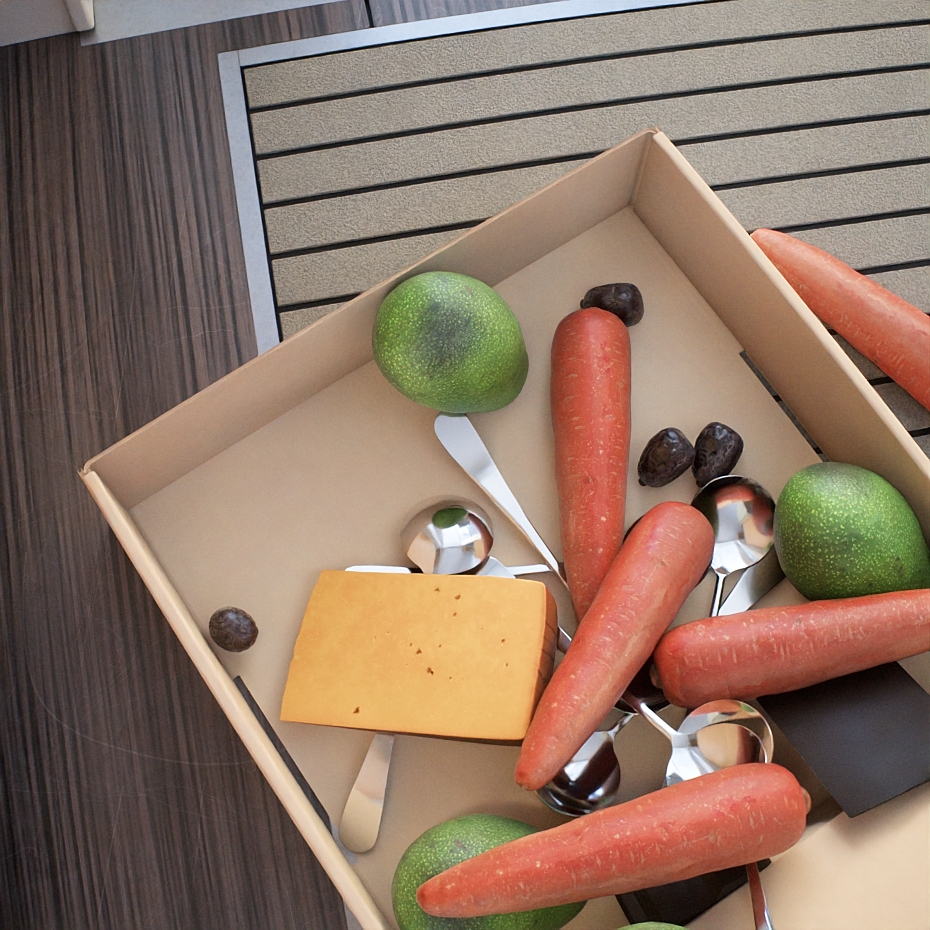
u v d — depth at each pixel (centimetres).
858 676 56.9
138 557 55.6
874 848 50.1
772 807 48.7
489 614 57.6
